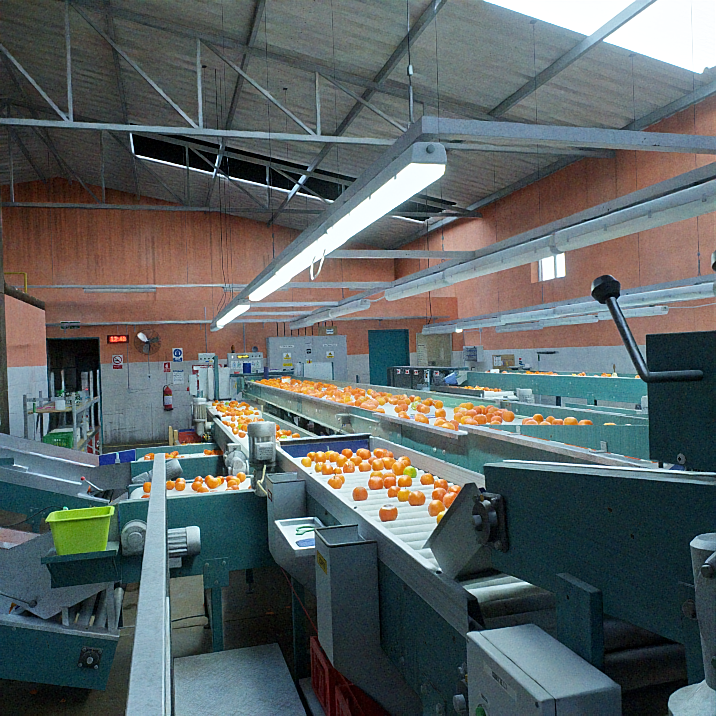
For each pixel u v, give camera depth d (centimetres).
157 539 137.2
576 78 825.9
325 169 1323.2
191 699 269.7
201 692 275.1
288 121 1107.0
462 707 111.9
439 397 441.5
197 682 283.7
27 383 996.0
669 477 75.1
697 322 853.9
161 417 1367.4
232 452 426.3
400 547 150.1
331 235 261.1
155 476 212.1
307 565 250.0
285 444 349.3
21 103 1172.5
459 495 120.2
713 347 70.0
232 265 1833.2
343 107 1018.0
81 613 329.3
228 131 840.1
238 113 1106.1
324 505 222.3
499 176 1210.4
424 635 137.7
